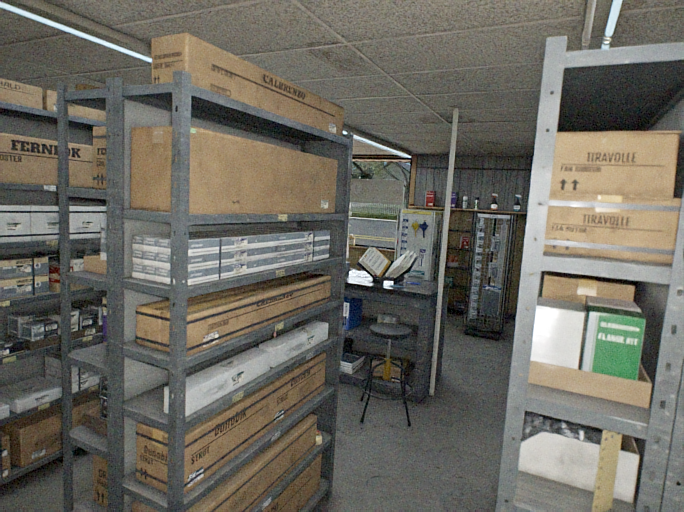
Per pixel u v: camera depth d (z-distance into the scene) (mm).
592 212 1000
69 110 2633
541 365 1058
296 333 2236
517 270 7135
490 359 5238
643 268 870
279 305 1970
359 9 2007
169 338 1429
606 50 869
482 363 5087
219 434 1710
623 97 1206
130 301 1598
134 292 1610
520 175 7002
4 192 2615
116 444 1594
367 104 3951
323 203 2223
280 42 2496
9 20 2404
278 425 2084
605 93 1177
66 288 1652
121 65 3164
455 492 2761
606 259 949
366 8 1993
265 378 1891
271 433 2010
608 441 977
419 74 2958
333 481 2798
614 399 995
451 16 2024
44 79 3731
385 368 3685
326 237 2339
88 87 3112
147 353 1493
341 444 3227
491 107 3789
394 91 3446
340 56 2681
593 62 880
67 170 1645
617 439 997
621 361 1039
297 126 1908
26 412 2566
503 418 3777
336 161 2303
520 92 3254
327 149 2487
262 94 1719
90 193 1552
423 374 3937
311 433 2382
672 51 823
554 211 1034
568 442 1098
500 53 2457
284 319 2006
